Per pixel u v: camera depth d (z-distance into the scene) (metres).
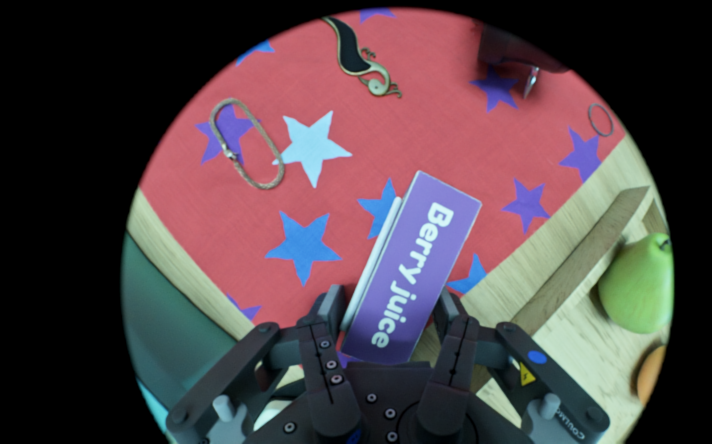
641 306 0.136
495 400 0.196
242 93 0.147
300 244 0.168
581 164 0.177
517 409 0.092
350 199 0.166
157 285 0.147
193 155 0.150
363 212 0.168
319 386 0.069
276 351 0.102
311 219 0.166
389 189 0.167
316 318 0.110
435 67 0.156
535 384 0.082
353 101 0.156
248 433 0.072
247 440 0.058
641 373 0.194
